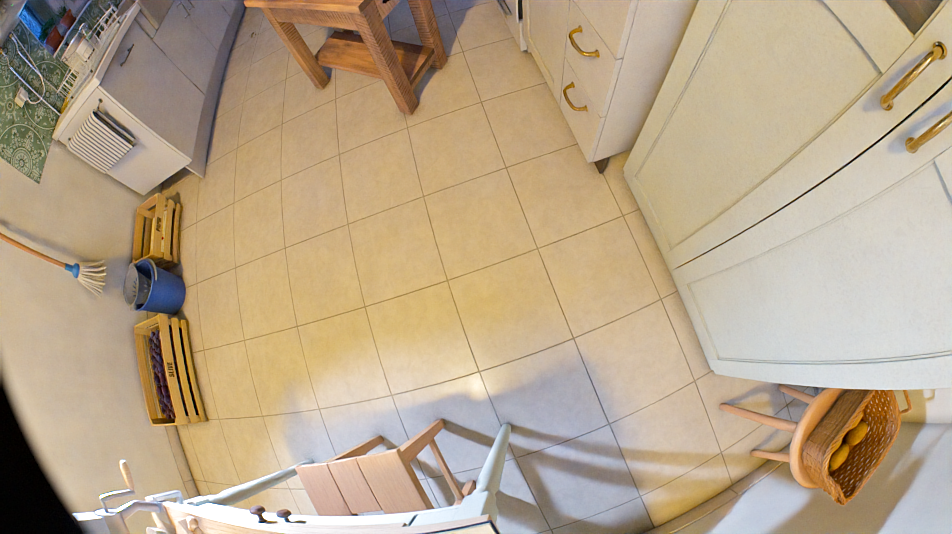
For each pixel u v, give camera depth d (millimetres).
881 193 321
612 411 983
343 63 1369
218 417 854
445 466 775
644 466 895
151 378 771
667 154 918
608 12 668
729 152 659
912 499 217
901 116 258
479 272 1170
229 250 1166
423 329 1089
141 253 1004
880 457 381
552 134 1382
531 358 1059
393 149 1357
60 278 391
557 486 874
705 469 870
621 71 767
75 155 583
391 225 1232
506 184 1298
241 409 892
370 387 997
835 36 324
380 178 1306
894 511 234
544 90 1468
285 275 1139
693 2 615
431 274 1165
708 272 869
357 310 1104
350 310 1103
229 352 986
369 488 518
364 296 1125
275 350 1017
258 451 826
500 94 1459
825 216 437
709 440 918
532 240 1216
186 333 964
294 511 733
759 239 627
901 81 220
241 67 1615
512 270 1174
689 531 685
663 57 769
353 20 936
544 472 897
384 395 989
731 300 796
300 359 1014
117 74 636
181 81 1114
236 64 1633
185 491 566
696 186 827
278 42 1676
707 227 818
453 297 1137
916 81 221
